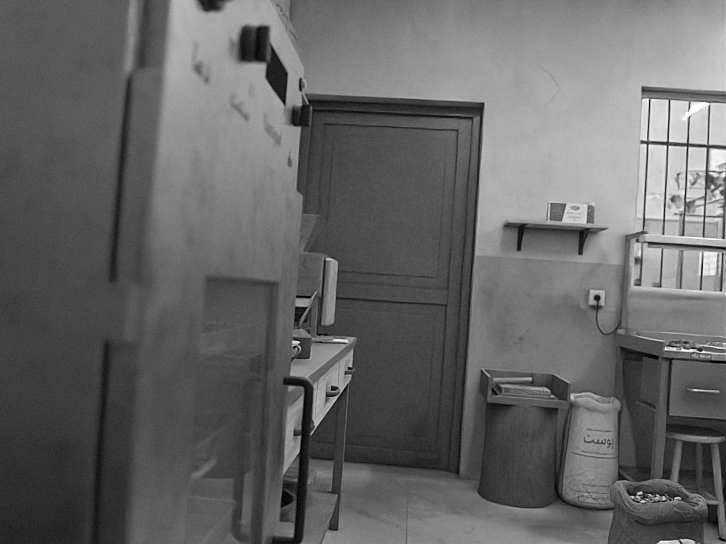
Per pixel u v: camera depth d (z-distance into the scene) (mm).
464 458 3718
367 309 3960
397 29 3834
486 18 3796
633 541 1770
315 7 3876
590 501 3286
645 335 3620
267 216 815
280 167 918
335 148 4003
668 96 3779
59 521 458
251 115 743
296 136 1019
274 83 841
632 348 3368
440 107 3925
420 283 3941
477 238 3756
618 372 3587
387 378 3930
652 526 1746
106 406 458
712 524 3166
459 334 3869
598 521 3122
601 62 3737
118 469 456
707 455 3615
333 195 3994
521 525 3003
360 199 3980
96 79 467
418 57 3818
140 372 458
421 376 3915
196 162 542
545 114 3751
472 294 3753
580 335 3693
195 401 582
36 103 470
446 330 3906
